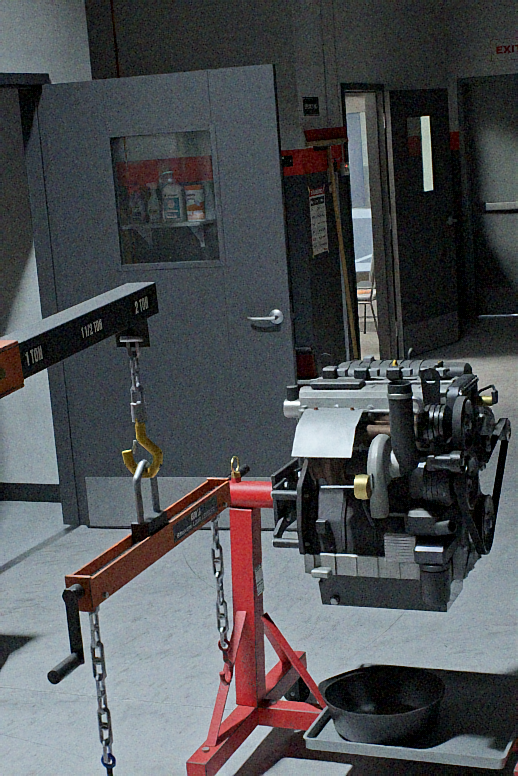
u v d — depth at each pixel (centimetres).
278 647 417.1
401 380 335.1
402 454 334.7
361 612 511.0
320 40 882.9
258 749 404.0
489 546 363.3
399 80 1054.7
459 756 348.5
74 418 646.6
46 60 621.6
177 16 861.7
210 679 458.8
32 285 682.5
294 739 408.8
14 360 193.1
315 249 873.1
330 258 900.9
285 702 396.0
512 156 1205.7
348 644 480.4
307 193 859.4
